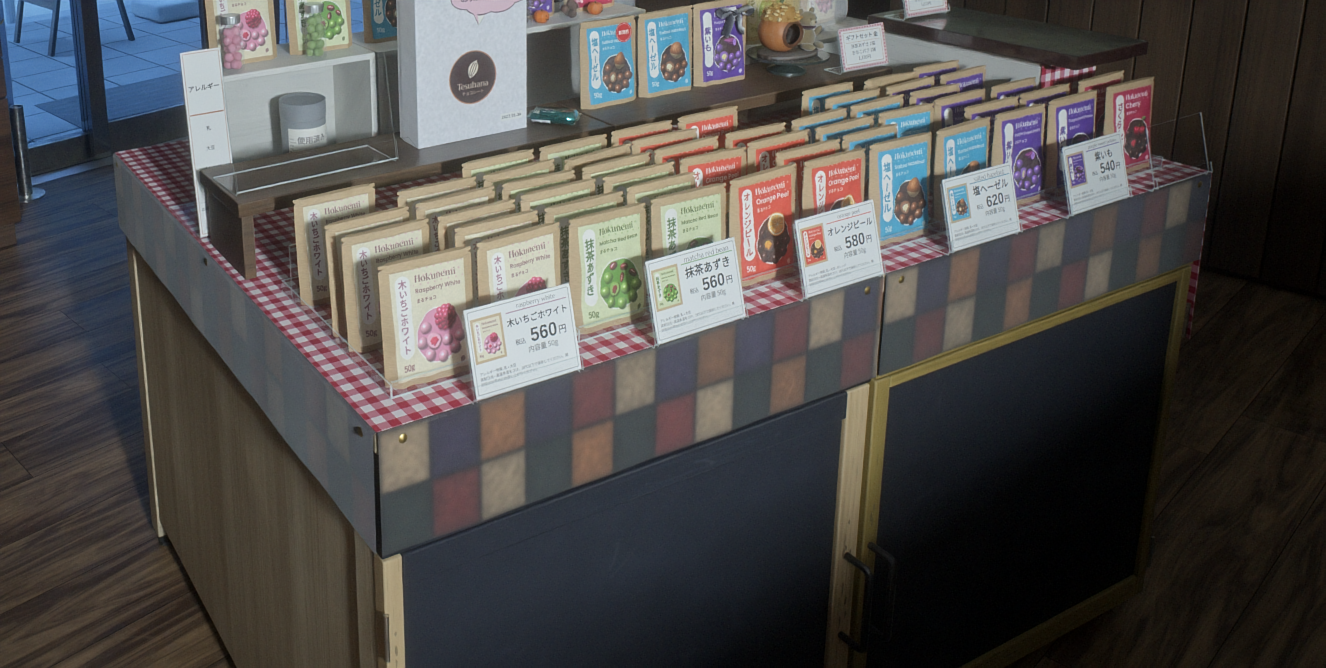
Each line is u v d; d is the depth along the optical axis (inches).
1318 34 96.54
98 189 141.43
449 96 55.88
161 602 69.74
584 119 59.17
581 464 43.05
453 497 40.62
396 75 67.32
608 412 43.12
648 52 62.16
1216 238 105.04
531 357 40.92
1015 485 57.08
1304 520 72.39
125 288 113.35
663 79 62.86
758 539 49.18
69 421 90.07
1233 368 90.08
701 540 47.58
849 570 52.09
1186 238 58.60
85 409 91.70
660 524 46.28
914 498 53.56
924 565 55.03
